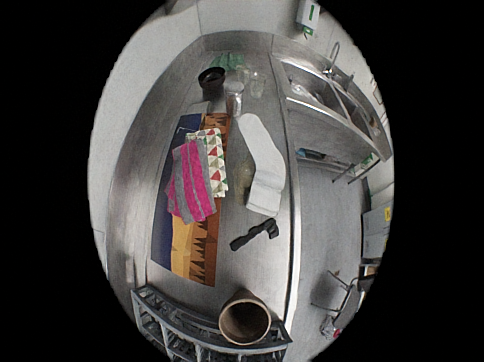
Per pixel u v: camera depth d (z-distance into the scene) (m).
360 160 0.648
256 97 0.446
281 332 0.152
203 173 0.273
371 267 0.478
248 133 0.376
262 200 0.290
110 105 0.111
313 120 0.526
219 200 0.310
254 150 0.355
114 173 0.168
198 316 0.190
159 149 0.356
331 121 0.456
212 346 0.109
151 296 0.167
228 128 0.387
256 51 0.671
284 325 0.182
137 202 0.284
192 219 0.270
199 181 0.266
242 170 0.338
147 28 0.117
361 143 0.462
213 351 0.152
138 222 0.267
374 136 0.490
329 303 0.703
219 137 0.337
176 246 0.266
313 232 1.049
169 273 0.238
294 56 0.634
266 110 0.419
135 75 0.182
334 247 0.960
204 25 0.482
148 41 0.164
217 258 0.263
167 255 0.255
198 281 0.239
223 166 0.317
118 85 0.119
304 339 0.565
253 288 0.237
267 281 0.242
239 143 0.368
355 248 0.887
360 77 0.395
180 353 0.090
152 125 0.341
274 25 0.468
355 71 0.398
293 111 0.518
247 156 0.352
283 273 0.247
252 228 0.278
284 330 0.152
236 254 0.267
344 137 0.531
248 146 0.360
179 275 0.240
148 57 0.208
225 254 0.267
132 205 0.255
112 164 0.165
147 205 0.288
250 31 0.536
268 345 0.114
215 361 0.131
